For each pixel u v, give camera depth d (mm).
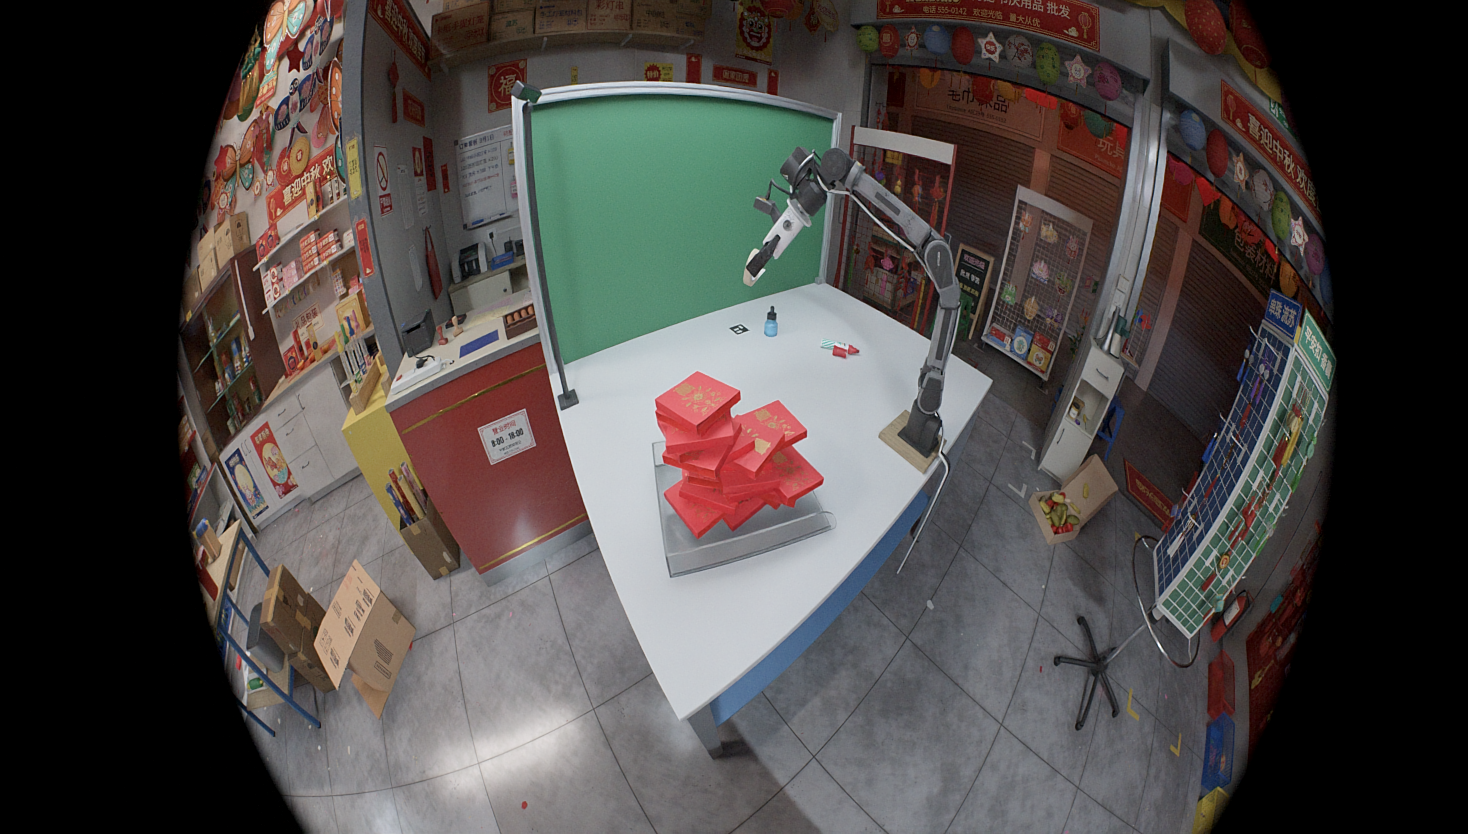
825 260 1642
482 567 1097
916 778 747
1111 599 1053
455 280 1746
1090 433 1557
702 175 1083
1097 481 1427
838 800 731
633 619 480
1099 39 719
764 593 540
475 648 915
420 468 798
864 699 1012
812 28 2626
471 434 931
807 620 1057
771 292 1531
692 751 857
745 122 1090
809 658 1150
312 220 666
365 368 867
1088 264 3668
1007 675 968
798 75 2993
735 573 565
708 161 1073
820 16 2163
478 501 1018
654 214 1034
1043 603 1183
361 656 452
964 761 749
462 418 889
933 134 5334
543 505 1252
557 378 963
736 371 1046
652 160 948
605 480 694
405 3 448
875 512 676
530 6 1301
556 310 937
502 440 1031
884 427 885
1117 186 2752
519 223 2199
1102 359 1371
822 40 2608
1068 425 1658
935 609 1275
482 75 1452
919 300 2348
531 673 933
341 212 943
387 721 442
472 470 968
